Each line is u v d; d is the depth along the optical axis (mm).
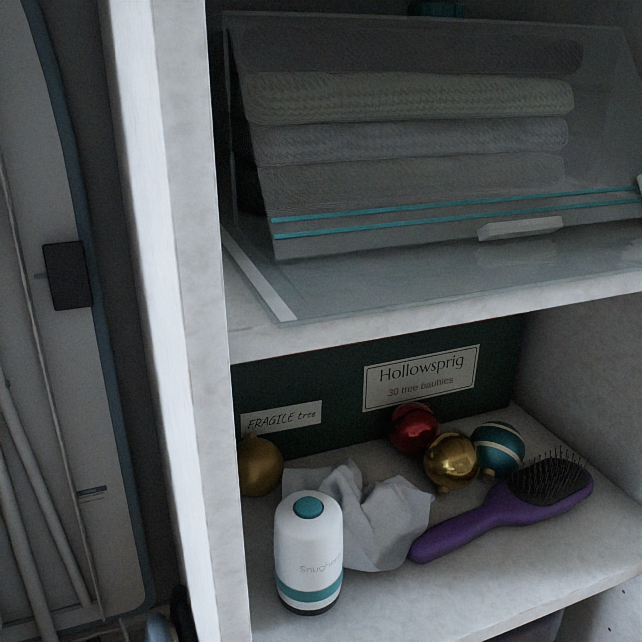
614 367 580
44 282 741
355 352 608
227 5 712
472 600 471
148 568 960
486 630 450
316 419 624
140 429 942
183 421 302
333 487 516
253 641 437
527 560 509
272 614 459
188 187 205
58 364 784
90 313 776
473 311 307
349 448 657
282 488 560
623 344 565
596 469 622
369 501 524
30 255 723
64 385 798
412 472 619
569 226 419
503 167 488
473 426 696
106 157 757
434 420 625
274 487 569
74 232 733
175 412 356
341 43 397
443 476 568
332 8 759
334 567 432
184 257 215
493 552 518
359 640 439
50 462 829
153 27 181
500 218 438
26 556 839
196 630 653
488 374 694
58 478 842
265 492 564
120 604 962
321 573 425
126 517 907
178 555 862
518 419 709
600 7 527
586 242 384
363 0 769
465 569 501
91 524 889
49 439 817
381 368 629
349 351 604
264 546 525
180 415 317
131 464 885
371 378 629
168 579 1097
